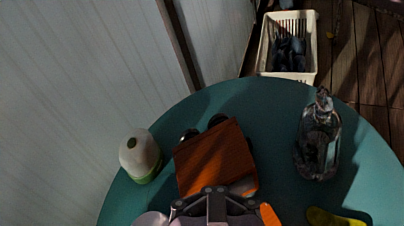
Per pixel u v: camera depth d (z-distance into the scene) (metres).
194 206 0.209
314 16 1.284
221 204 0.165
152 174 0.438
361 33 1.366
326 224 0.312
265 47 1.422
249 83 0.500
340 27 1.446
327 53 1.370
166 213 0.404
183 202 0.217
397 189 0.304
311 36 1.387
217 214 0.156
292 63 1.279
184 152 0.379
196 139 0.384
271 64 1.376
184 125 0.495
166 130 0.504
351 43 1.351
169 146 0.478
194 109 0.510
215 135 0.378
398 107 1.052
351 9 1.499
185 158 0.373
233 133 0.369
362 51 1.295
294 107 0.434
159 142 0.492
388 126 1.025
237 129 0.370
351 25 1.425
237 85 0.507
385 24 1.340
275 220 0.284
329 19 1.514
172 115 0.521
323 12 1.567
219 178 0.337
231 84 0.515
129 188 0.455
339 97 1.194
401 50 1.208
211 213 0.157
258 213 0.200
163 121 0.520
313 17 1.327
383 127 1.032
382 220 0.293
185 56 0.777
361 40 1.338
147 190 0.440
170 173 0.444
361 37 1.350
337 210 0.321
